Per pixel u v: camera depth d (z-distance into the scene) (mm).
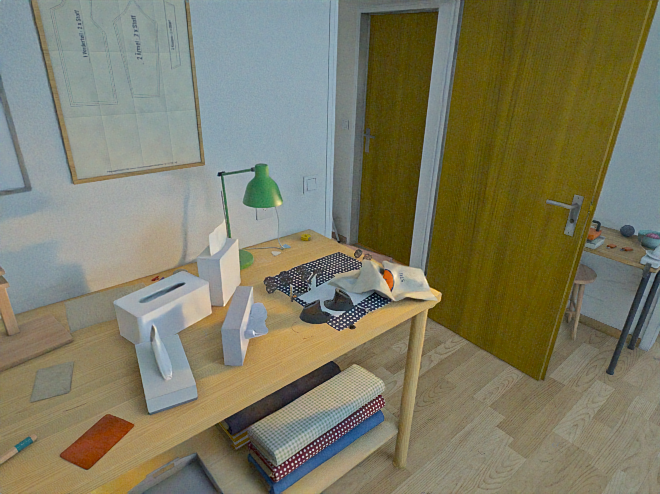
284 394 1813
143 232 1567
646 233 2486
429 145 2640
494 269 2481
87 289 1504
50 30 1194
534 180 2170
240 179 1758
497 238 2416
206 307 1371
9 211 1279
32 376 1113
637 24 1694
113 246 1513
